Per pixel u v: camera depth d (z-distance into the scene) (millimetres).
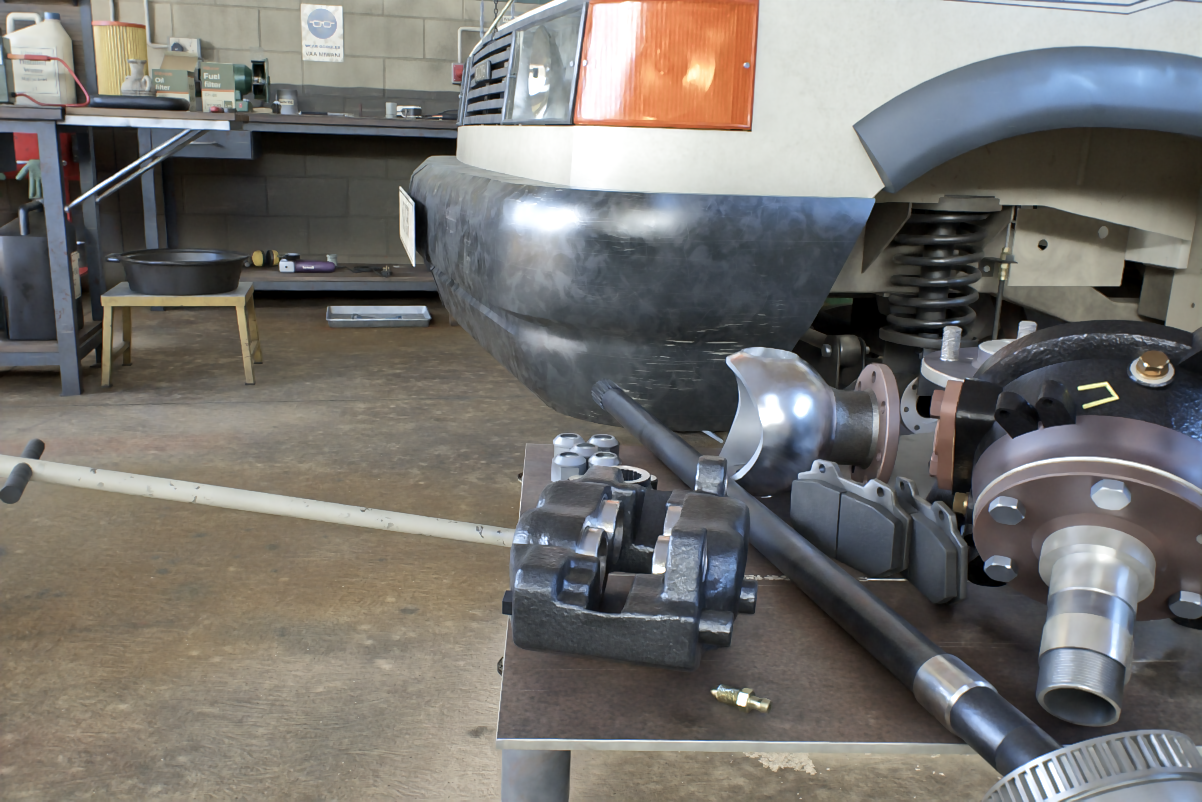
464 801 1356
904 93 1312
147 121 3130
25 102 3300
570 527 602
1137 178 1738
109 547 2120
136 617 1825
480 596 1957
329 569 2052
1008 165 1679
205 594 1924
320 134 5270
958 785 1428
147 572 2009
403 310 4912
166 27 4992
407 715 1550
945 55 1314
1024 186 1695
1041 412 586
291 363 3820
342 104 5257
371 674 1663
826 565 684
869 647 612
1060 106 1338
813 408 854
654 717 553
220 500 1516
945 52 1313
